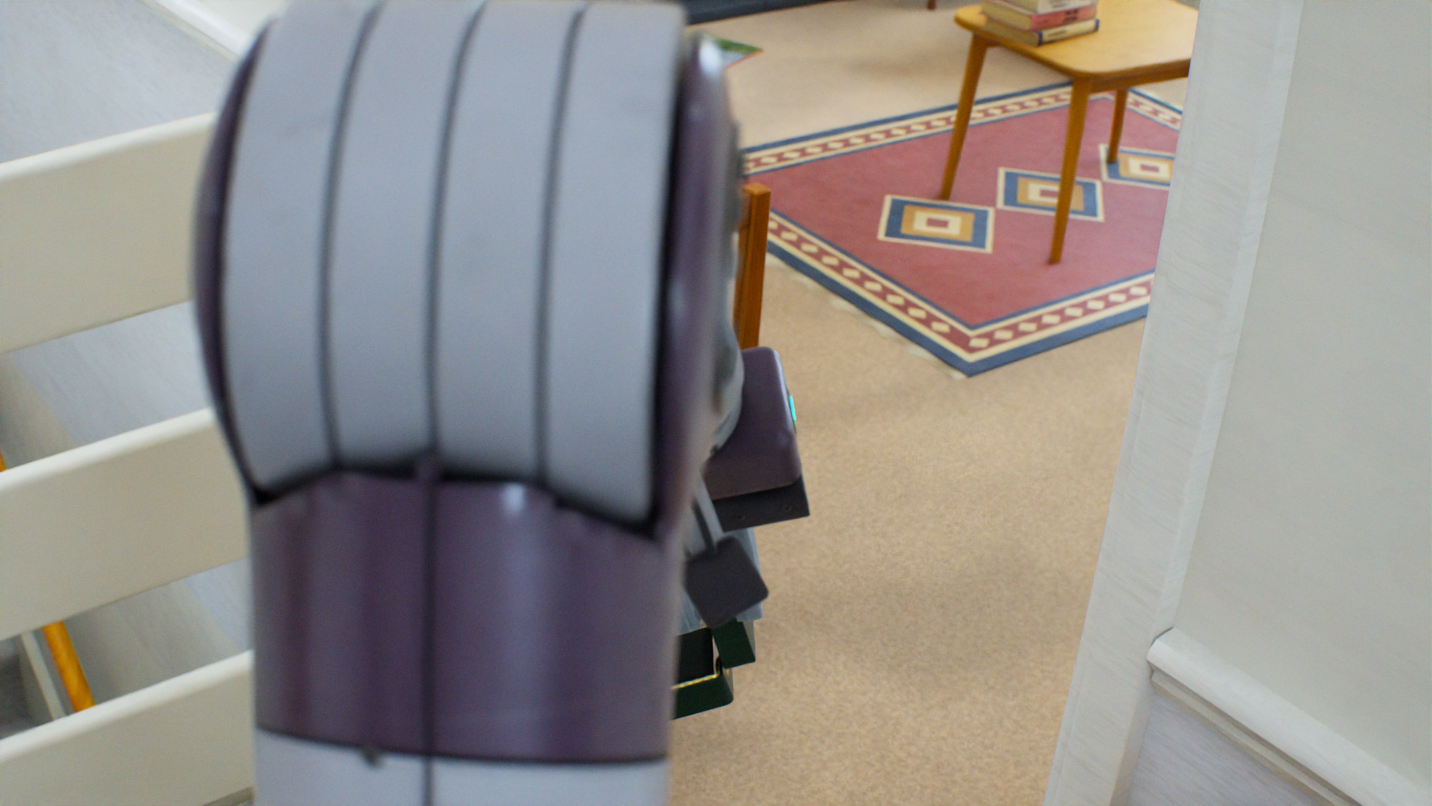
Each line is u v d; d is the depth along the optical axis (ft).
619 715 1.008
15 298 5.343
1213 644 3.277
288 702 0.995
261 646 1.013
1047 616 8.511
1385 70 2.637
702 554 1.932
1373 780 2.972
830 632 8.318
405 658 0.951
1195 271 3.001
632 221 0.880
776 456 2.127
